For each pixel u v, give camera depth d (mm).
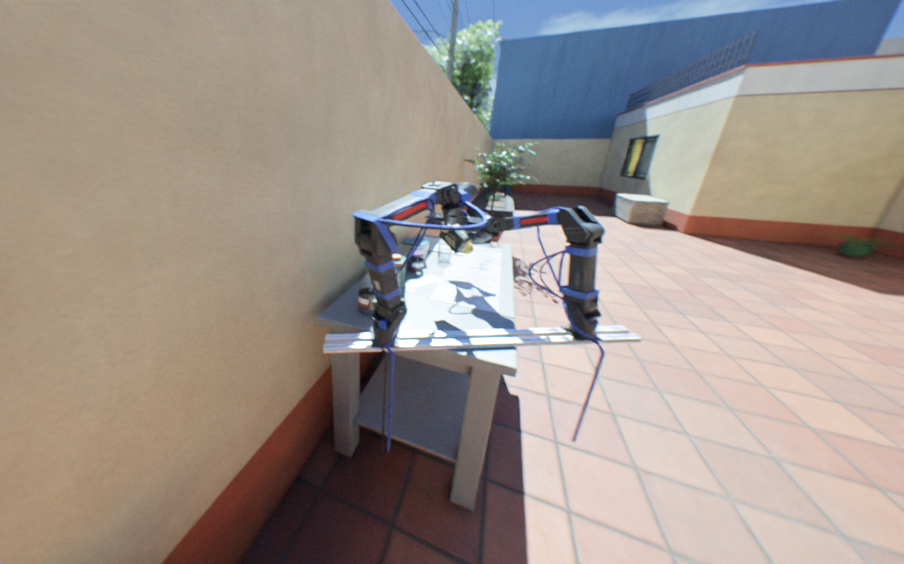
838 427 1234
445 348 747
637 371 1541
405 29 1304
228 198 587
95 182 391
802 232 3981
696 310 2183
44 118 340
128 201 429
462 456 867
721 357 1663
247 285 669
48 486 394
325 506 926
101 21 373
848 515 925
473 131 4248
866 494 985
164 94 452
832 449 1138
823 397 1390
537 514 914
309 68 752
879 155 3542
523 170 9279
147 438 509
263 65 617
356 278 1222
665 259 3302
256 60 599
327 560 802
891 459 1103
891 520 914
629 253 3493
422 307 955
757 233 4155
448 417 1058
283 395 865
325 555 812
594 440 1158
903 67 3300
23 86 322
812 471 1056
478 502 943
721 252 3591
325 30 789
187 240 521
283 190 732
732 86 3932
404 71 1370
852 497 975
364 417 1052
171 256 499
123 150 415
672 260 3272
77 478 423
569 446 1132
